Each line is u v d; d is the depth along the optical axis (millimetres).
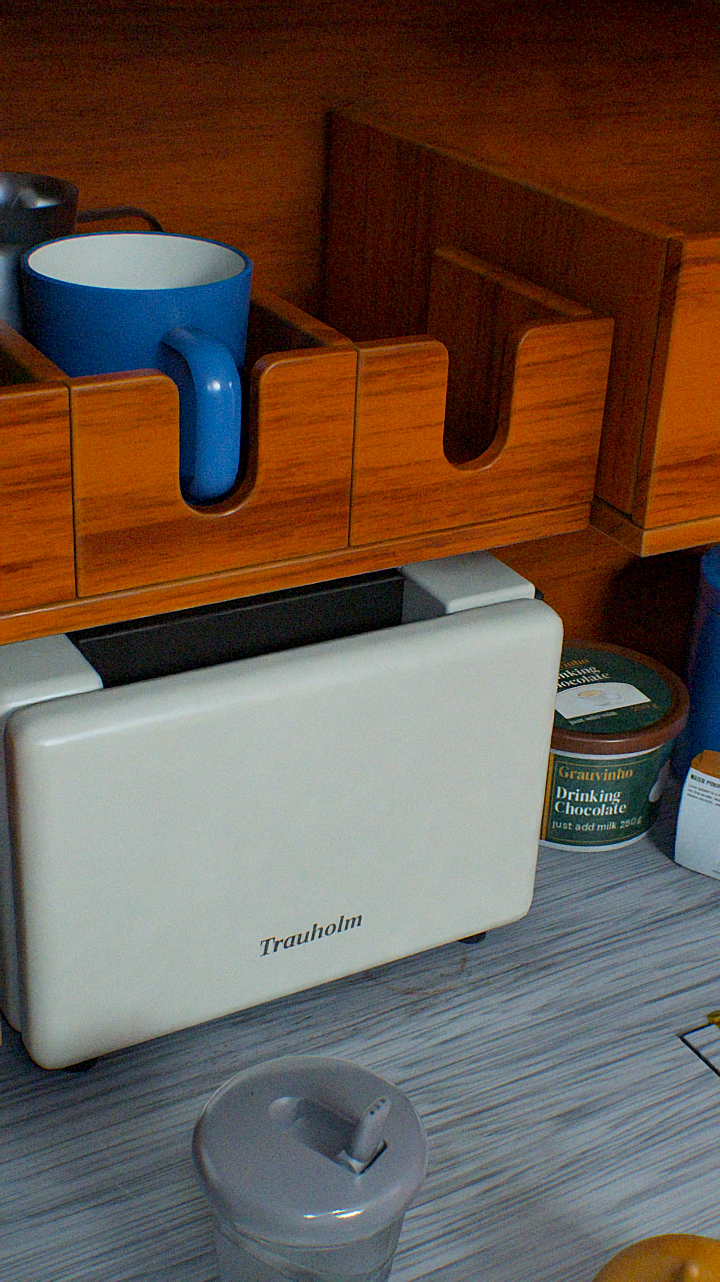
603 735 832
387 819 712
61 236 630
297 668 661
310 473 566
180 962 688
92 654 680
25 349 538
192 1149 539
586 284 618
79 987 666
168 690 638
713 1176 671
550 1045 736
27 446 509
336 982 767
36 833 626
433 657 687
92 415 516
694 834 849
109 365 554
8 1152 664
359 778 693
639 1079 719
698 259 571
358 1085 560
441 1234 637
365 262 757
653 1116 700
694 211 899
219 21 721
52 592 536
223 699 643
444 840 735
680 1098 710
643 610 1013
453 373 686
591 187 858
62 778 618
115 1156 665
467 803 732
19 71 688
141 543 544
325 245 794
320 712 667
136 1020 689
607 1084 716
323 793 687
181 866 666
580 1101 706
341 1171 525
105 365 554
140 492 536
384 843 717
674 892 843
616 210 602
